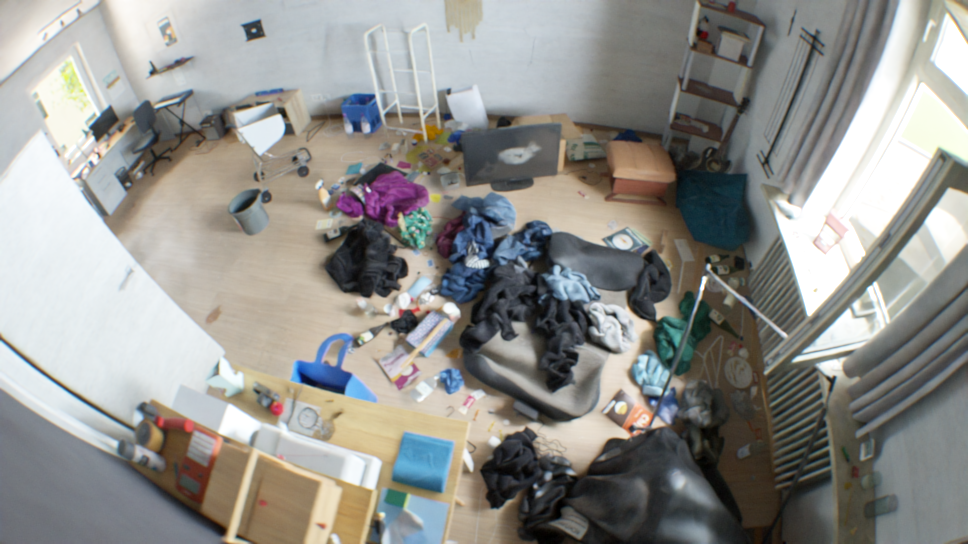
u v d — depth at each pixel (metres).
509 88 3.593
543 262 2.770
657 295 2.545
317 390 1.481
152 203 3.517
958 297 0.715
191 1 2.728
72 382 1.096
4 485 0.120
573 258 2.649
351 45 3.346
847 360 1.304
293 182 3.449
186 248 3.014
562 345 2.200
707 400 2.009
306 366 2.025
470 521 1.813
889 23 0.853
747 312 2.494
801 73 1.825
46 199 0.875
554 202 3.144
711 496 1.308
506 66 3.398
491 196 2.886
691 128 3.099
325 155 3.677
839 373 1.358
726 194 2.849
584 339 2.379
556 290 2.468
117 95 3.436
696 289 2.603
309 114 4.111
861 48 1.088
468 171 3.078
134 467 0.754
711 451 1.843
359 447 1.349
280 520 0.641
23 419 0.333
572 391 2.167
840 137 1.493
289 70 3.608
